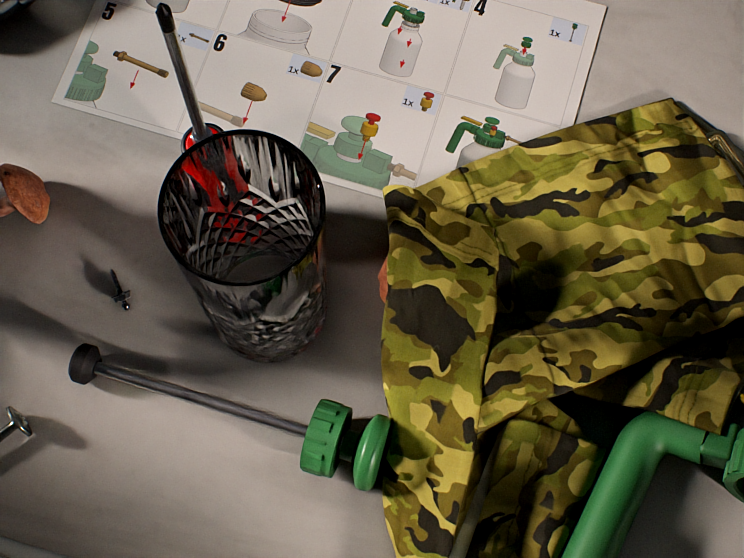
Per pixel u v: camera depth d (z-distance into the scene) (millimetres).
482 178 678
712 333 649
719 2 719
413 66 703
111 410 636
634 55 707
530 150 683
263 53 705
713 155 677
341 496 622
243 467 626
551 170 679
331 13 714
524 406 604
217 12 713
